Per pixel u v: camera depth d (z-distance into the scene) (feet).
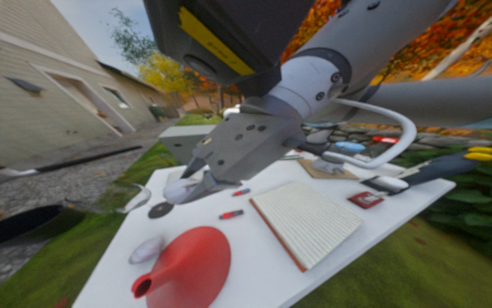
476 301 1.514
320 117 0.499
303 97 0.224
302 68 0.210
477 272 1.780
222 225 0.879
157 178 1.463
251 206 1.048
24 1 6.700
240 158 0.221
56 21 8.263
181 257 0.535
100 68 10.966
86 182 3.927
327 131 1.115
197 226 0.872
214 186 0.248
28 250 2.057
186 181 0.423
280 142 0.229
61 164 4.713
